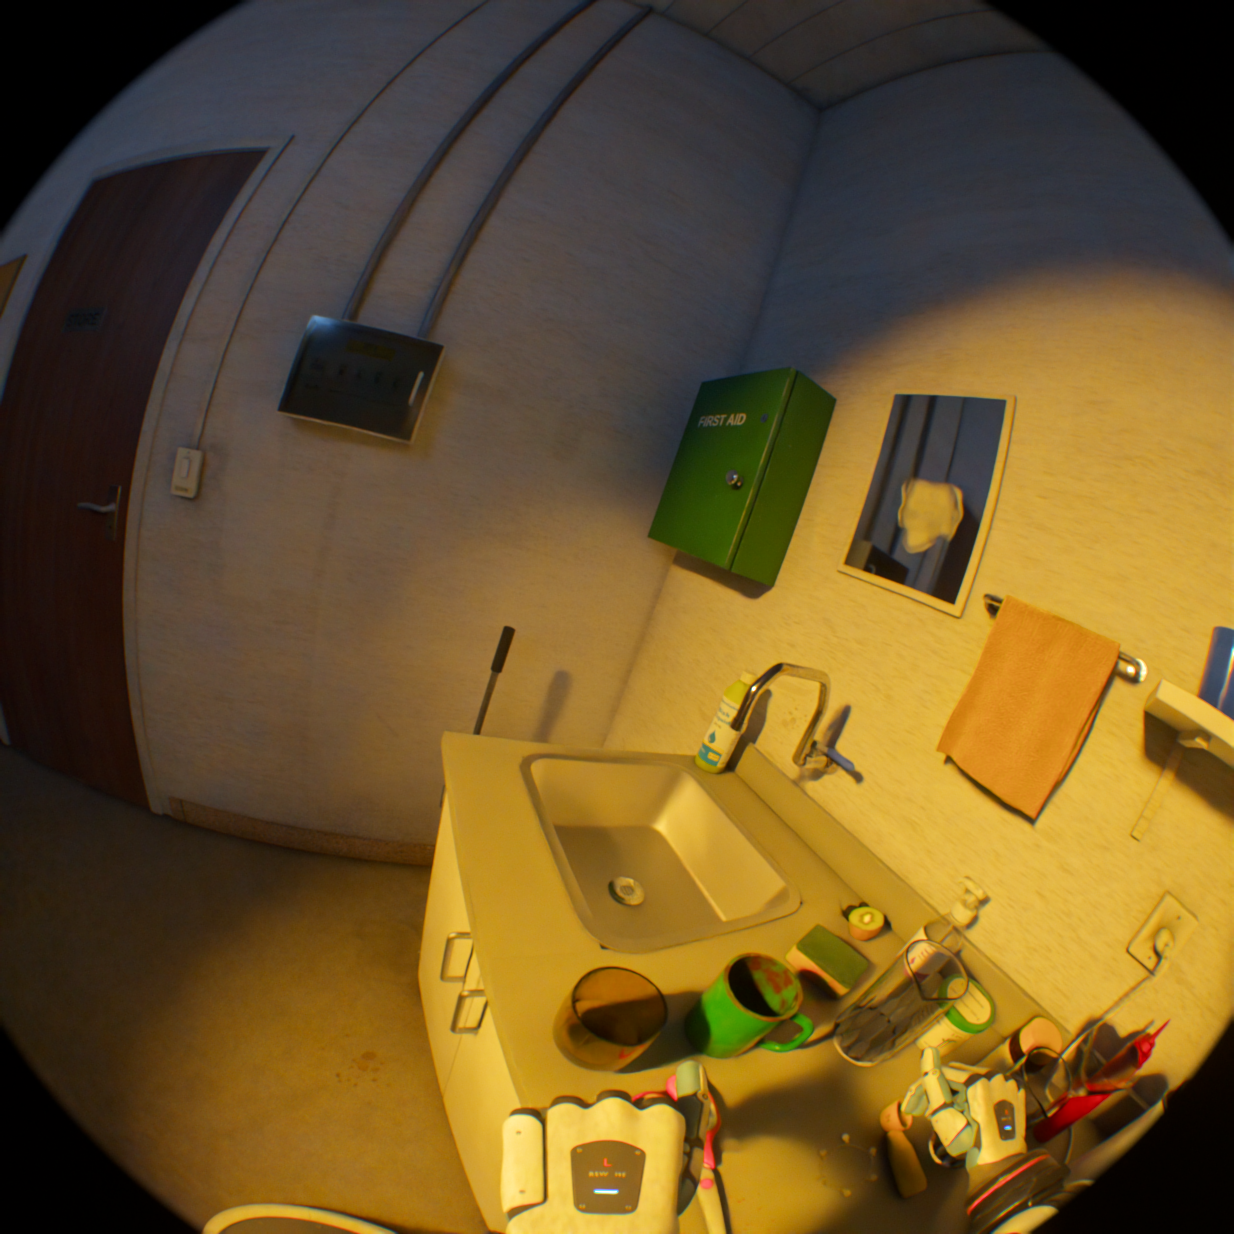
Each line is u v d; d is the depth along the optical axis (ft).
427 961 2.525
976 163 1.302
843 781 2.337
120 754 2.734
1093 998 0.627
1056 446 1.397
